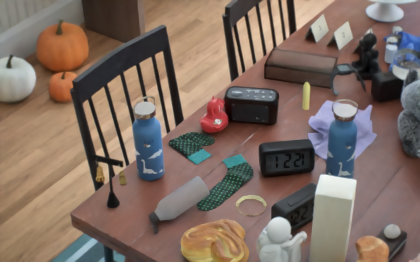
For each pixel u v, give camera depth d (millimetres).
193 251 1723
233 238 1742
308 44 2475
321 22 2506
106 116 3476
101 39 4017
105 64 2186
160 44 2338
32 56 3909
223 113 2123
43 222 2943
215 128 2097
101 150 3284
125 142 3323
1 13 3675
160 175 1973
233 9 2429
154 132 1887
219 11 4213
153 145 1906
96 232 1855
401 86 2196
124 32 3932
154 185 1958
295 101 2228
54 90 3517
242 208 1882
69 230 2906
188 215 1868
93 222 1857
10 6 3708
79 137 3360
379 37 2500
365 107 2196
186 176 1982
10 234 2894
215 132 2124
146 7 4276
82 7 4119
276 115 2125
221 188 1938
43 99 3600
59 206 3014
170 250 1778
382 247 1631
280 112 2188
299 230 1816
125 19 3875
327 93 2255
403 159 2008
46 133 3390
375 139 2079
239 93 2121
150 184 1962
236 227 1775
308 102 2181
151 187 1953
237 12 2461
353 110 1844
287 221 1635
